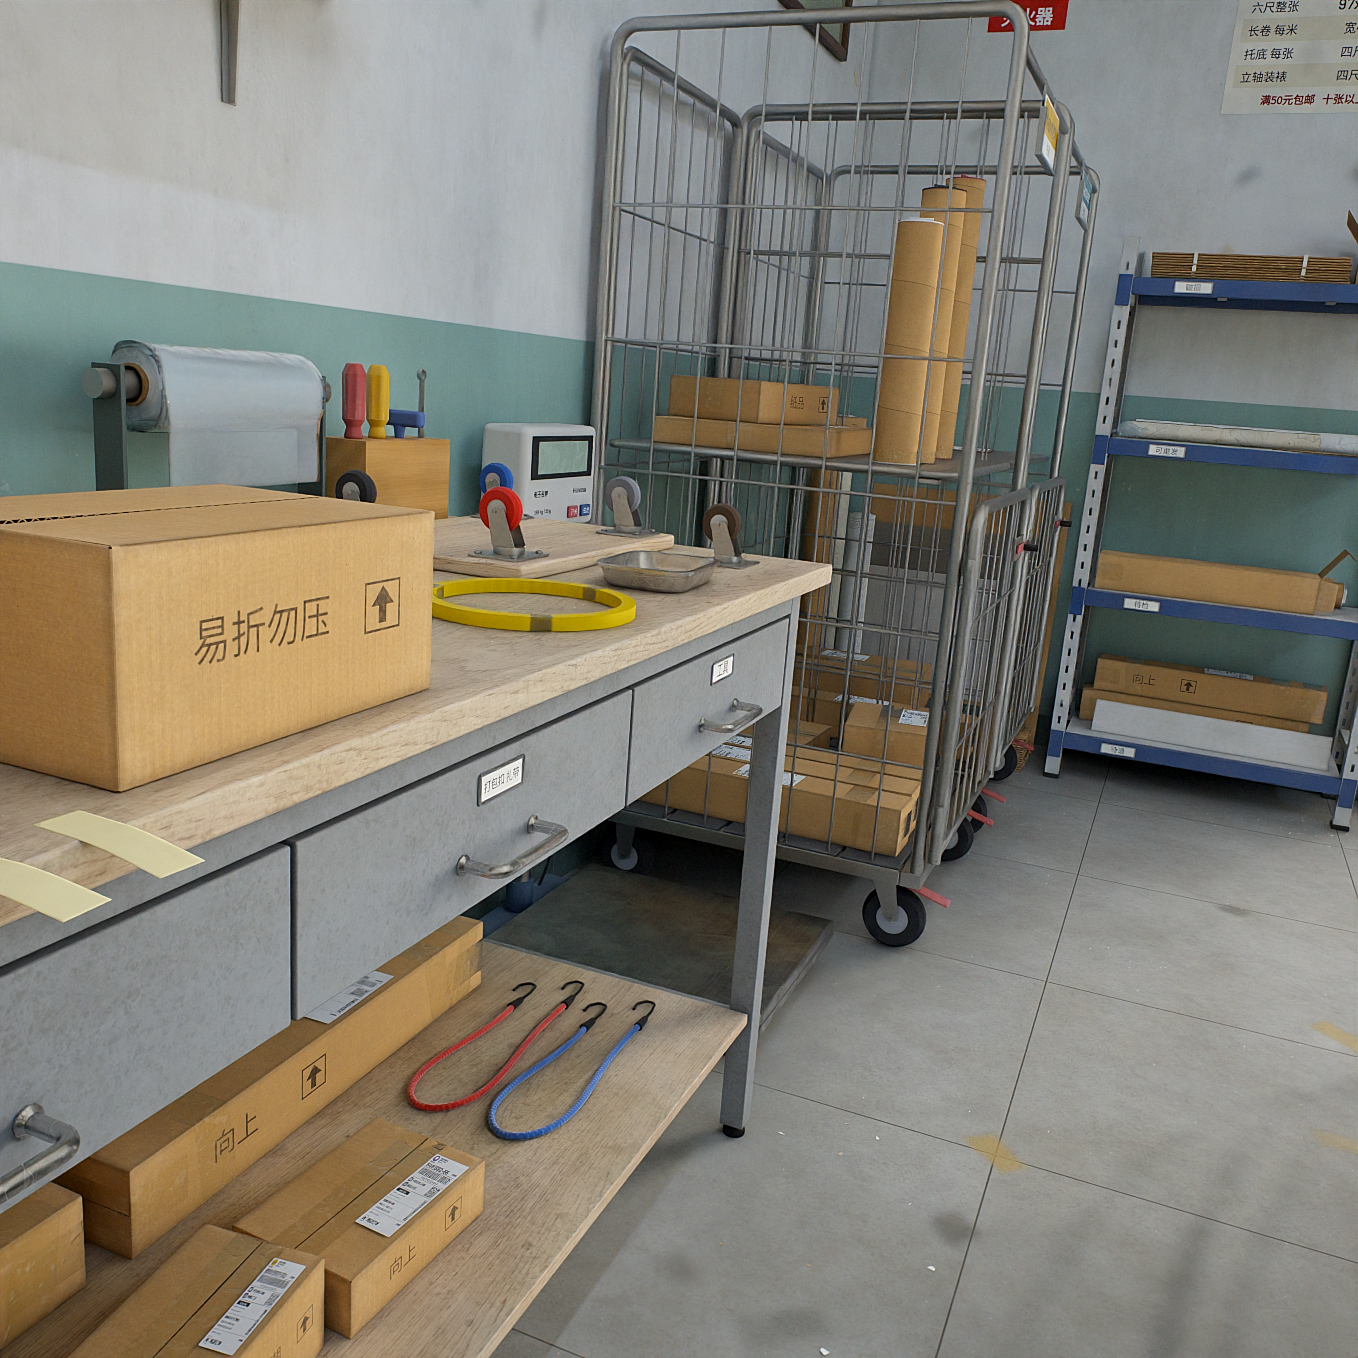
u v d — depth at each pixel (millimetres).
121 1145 1149
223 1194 1233
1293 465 3151
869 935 2410
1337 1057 2074
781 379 3392
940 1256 1516
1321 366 3385
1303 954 2474
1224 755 3393
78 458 1314
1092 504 3363
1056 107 2314
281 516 703
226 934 661
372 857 776
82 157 1263
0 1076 539
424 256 1820
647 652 1062
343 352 1683
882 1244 1530
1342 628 3176
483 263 1965
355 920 770
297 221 1564
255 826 673
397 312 1781
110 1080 600
